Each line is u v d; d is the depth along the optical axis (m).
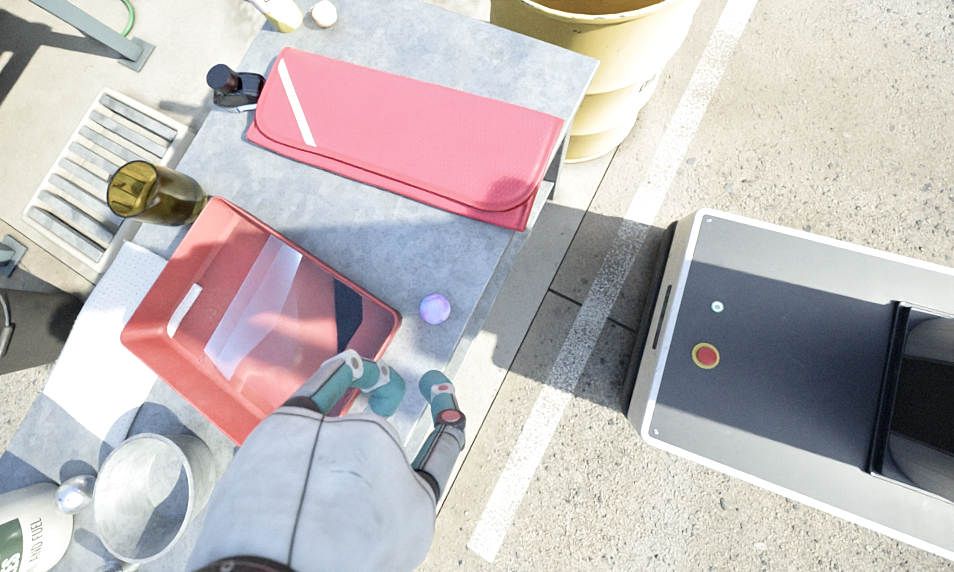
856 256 0.720
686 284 0.761
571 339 1.013
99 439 0.513
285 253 0.509
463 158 0.465
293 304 0.494
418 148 0.477
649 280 1.008
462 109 0.481
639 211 1.045
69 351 0.541
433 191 0.464
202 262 0.521
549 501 0.952
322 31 0.576
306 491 0.133
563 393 0.992
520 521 0.954
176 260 0.490
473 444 1.006
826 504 0.659
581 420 0.973
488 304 0.896
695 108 1.071
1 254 1.349
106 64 1.491
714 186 1.024
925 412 0.603
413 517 0.145
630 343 0.987
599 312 1.014
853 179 0.970
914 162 0.954
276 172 0.543
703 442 0.706
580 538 0.926
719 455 0.698
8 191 1.454
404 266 0.485
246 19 1.412
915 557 0.815
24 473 0.522
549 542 0.935
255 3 0.527
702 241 0.771
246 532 0.121
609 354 0.991
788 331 0.716
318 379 0.192
